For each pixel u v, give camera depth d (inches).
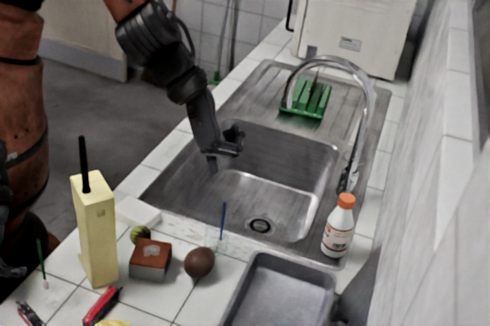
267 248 43.19
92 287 37.39
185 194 53.94
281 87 69.24
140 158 107.60
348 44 73.04
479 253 10.69
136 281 38.62
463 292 11.01
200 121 27.71
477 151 19.89
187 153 53.32
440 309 12.63
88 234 34.25
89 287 37.65
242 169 64.06
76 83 131.51
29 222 55.20
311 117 63.15
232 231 44.19
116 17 26.54
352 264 42.79
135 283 38.45
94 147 108.96
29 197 45.16
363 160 55.68
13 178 42.20
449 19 36.27
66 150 106.89
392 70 72.82
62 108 120.56
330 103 67.15
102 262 36.43
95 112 120.80
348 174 45.76
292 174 61.88
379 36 70.95
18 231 50.26
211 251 39.60
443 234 16.25
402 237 24.95
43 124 44.54
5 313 35.00
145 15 25.73
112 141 111.61
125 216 43.03
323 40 74.05
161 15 25.98
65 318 35.22
